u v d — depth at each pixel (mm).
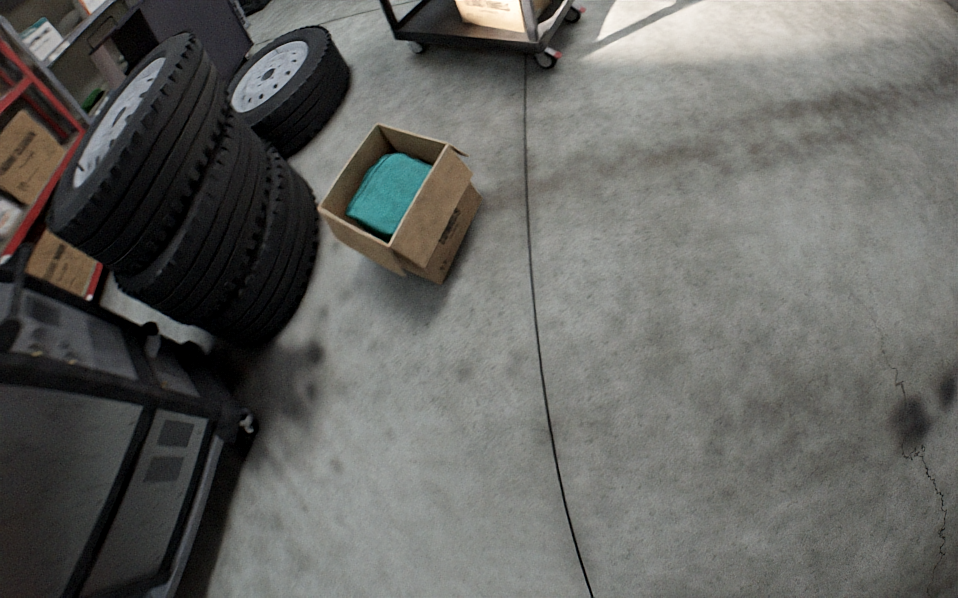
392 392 549
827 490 404
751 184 985
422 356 626
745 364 649
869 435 480
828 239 855
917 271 758
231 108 577
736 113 1177
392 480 389
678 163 1036
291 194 724
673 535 374
